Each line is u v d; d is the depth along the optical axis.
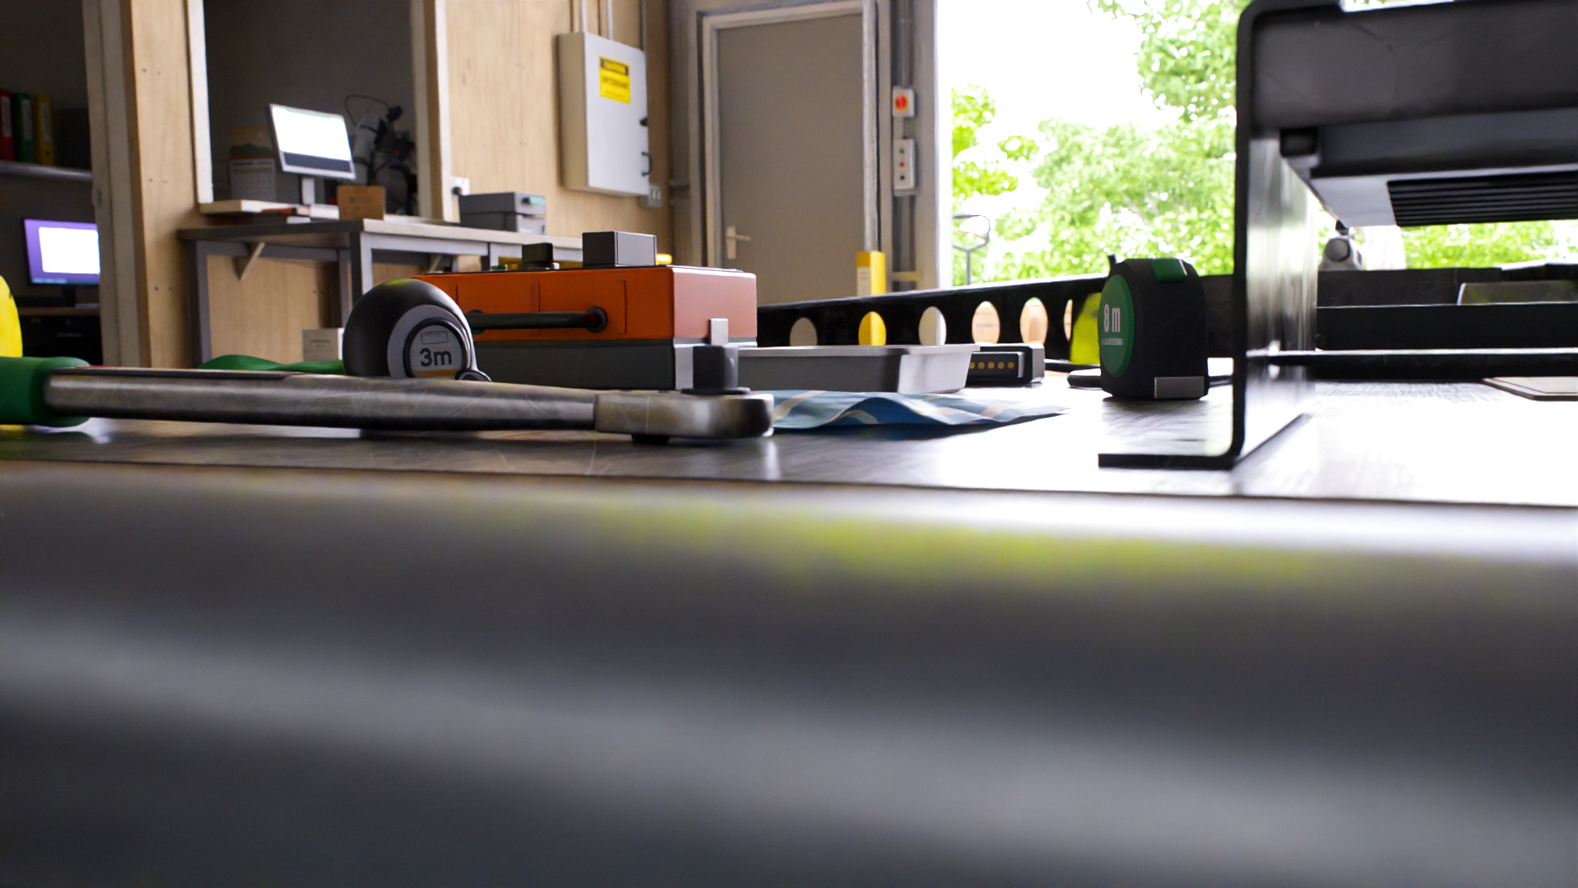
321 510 0.128
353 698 0.112
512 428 0.546
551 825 0.105
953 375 0.896
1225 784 0.087
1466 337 1.027
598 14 6.246
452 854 0.109
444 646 0.111
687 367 1.008
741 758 0.099
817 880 0.097
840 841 0.096
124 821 0.122
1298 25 0.383
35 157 6.709
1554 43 0.360
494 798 0.107
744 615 0.104
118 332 4.115
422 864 0.110
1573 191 0.455
